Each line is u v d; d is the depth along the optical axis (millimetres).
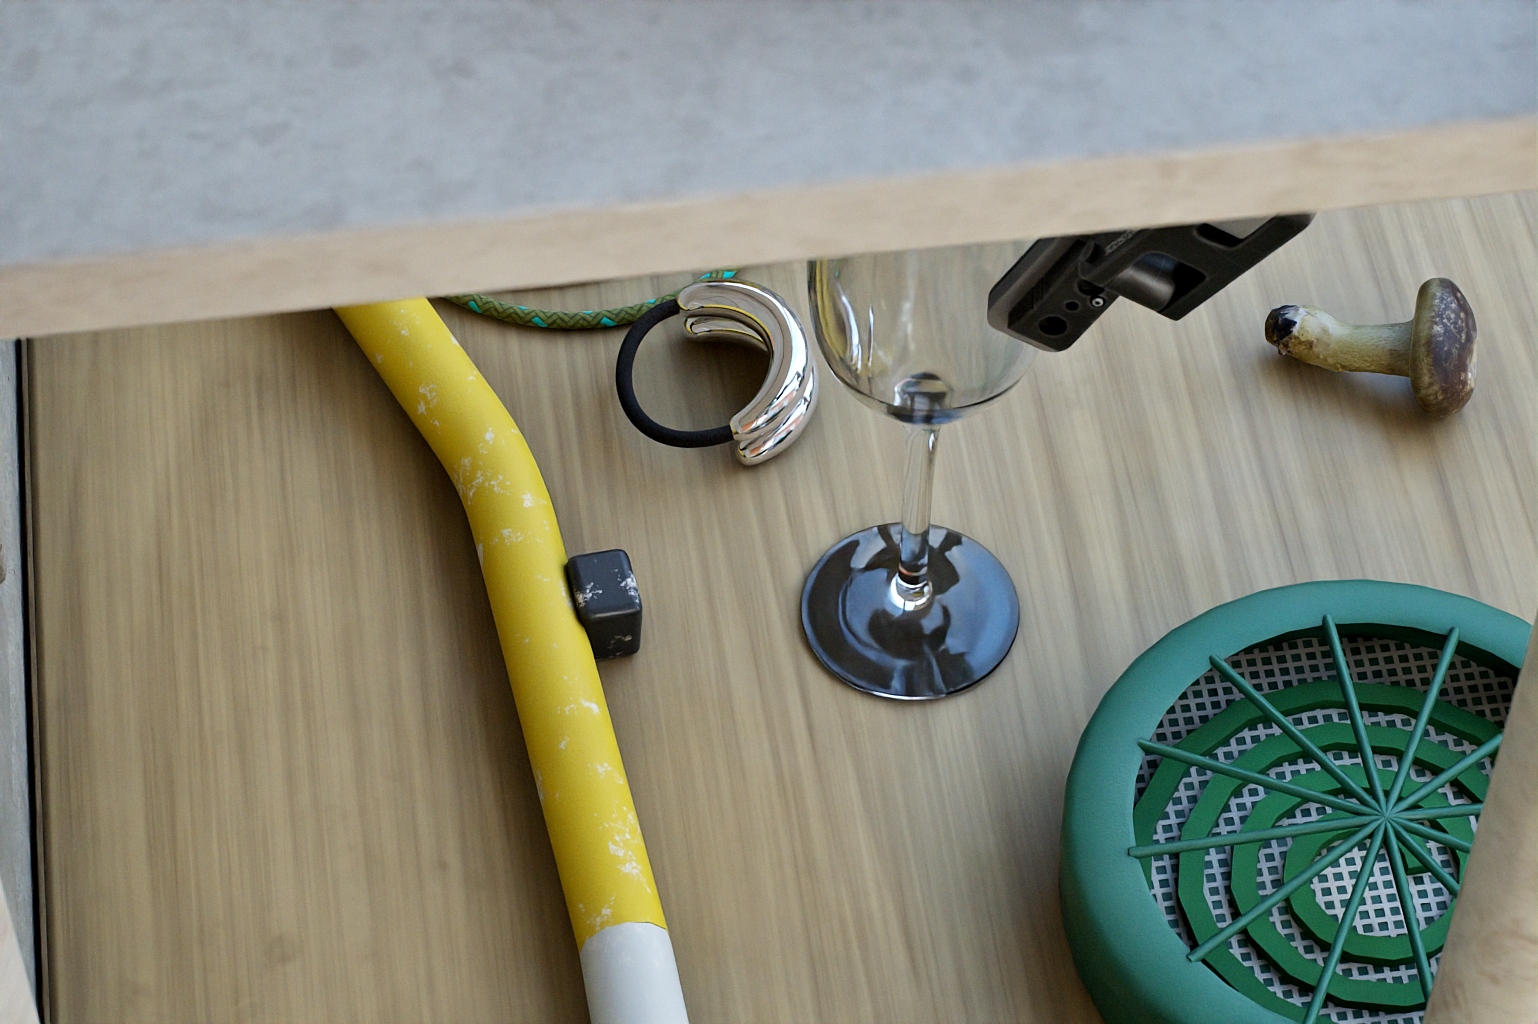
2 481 1039
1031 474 1088
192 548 1070
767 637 1053
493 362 1110
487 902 1002
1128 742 990
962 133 537
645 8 551
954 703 1041
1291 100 541
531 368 1109
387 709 1038
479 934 996
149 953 992
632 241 535
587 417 1099
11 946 656
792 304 1124
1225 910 990
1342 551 1073
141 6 551
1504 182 549
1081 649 1052
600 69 544
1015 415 1100
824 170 532
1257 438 1096
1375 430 1098
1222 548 1073
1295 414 1102
